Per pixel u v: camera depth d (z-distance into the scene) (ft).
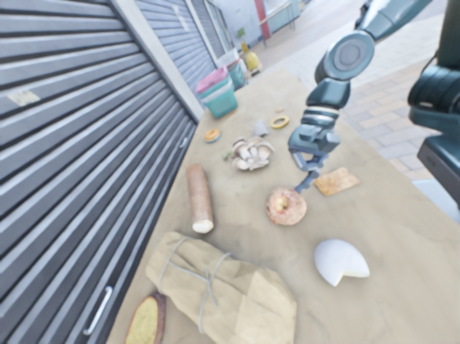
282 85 2.717
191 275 0.877
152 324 0.979
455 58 0.897
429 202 0.774
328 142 0.653
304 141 0.863
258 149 1.535
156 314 1.008
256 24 25.548
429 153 1.171
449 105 0.941
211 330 0.680
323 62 0.732
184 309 0.813
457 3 0.750
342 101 0.757
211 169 1.992
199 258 0.940
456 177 0.986
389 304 0.627
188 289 0.833
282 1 23.360
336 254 0.711
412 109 1.155
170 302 1.077
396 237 0.747
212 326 0.684
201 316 0.732
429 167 1.195
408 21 0.640
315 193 1.095
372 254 0.748
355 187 0.992
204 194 1.449
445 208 1.818
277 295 0.712
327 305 0.708
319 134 0.824
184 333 0.910
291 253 0.918
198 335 0.871
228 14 24.947
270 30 23.395
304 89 2.219
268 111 2.307
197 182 1.575
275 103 2.373
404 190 0.856
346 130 1.340
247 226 1.183
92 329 1.690
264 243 1.034
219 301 0.724
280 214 1.012
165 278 0.964
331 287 0.741
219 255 0.914
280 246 0.974
